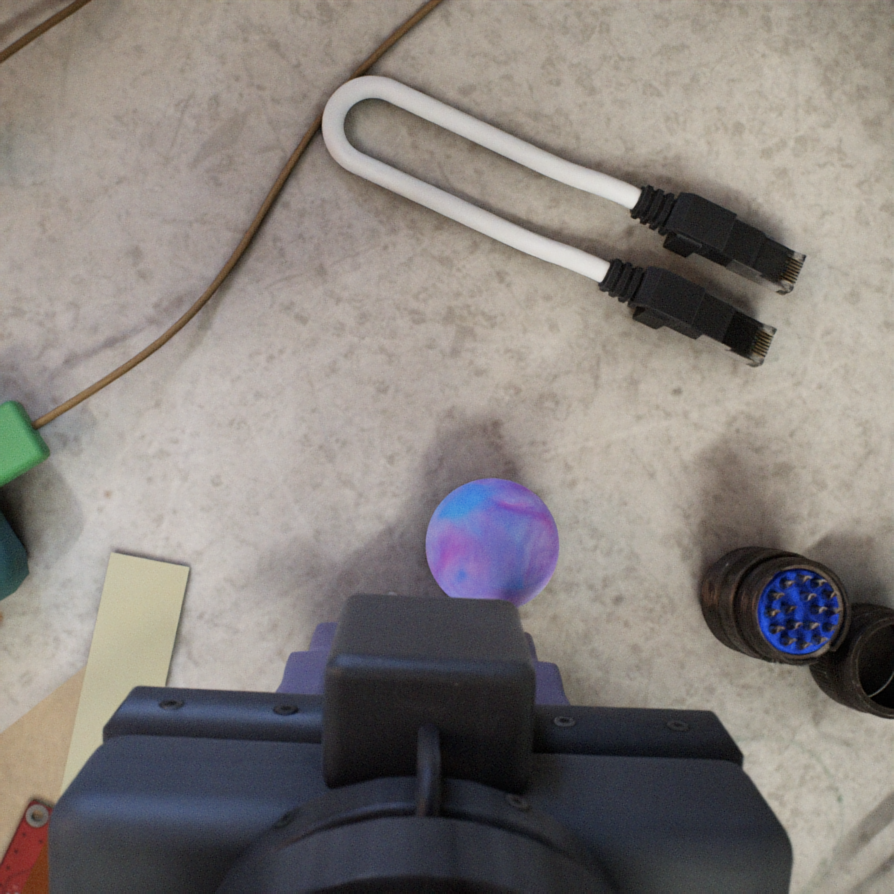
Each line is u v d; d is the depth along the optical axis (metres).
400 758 0.146
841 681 0.273
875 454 0.298
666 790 0.152
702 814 0.145
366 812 0.129
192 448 0.278
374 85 0.282
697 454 0.293
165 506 0.276
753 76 0.301
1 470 0.256
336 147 0.280
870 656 0.295
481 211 0.283
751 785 0.157
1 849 0.265
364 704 0.145
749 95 0.301
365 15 0.290
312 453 0.281
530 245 0.283
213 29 0.285
